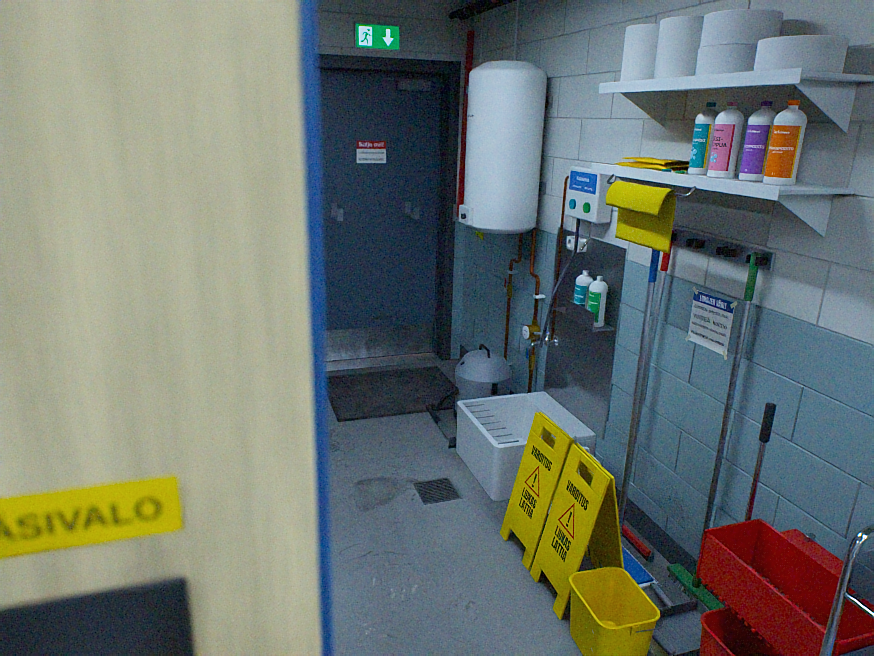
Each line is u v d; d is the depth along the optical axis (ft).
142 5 0.806
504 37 12.793
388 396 14.177
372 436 12.418
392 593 8.328
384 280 15.859
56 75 0.799
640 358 8.197
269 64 0.871
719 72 6.482
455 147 14.858
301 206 0.940
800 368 6.753
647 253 9.024
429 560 8.969
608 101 9.635
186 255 0.911
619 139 9.445
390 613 7.991
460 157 14.878
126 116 0.836
